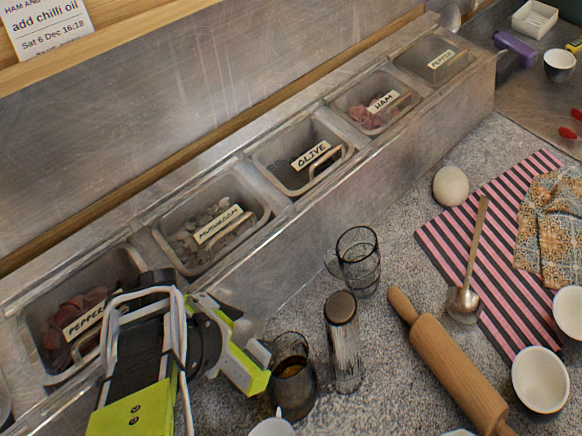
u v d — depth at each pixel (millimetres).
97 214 972
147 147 1003
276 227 951
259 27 1120
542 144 1366
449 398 888
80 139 904
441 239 1134
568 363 933
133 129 971
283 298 1016
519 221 1166
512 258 1097
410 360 937
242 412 871
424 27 1452
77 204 932
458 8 1682
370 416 866
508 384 905
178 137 1047
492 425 813
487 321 991
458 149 1351
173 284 702
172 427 497
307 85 1283
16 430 692
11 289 833
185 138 1060
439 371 883
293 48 1208
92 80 892
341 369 860
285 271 998
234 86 1114
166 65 985
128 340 596
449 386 867
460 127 1357
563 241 1115
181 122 1043
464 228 1156
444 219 1175
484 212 1162
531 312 1004
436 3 1583
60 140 880
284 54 1193
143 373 549
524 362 894
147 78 964
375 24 1400
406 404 880
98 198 958
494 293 1035
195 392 895
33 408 727
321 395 891
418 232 1148
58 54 564
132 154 984
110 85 917
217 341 721
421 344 914
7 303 822
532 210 1185
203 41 1029
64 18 580
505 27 1816
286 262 993
